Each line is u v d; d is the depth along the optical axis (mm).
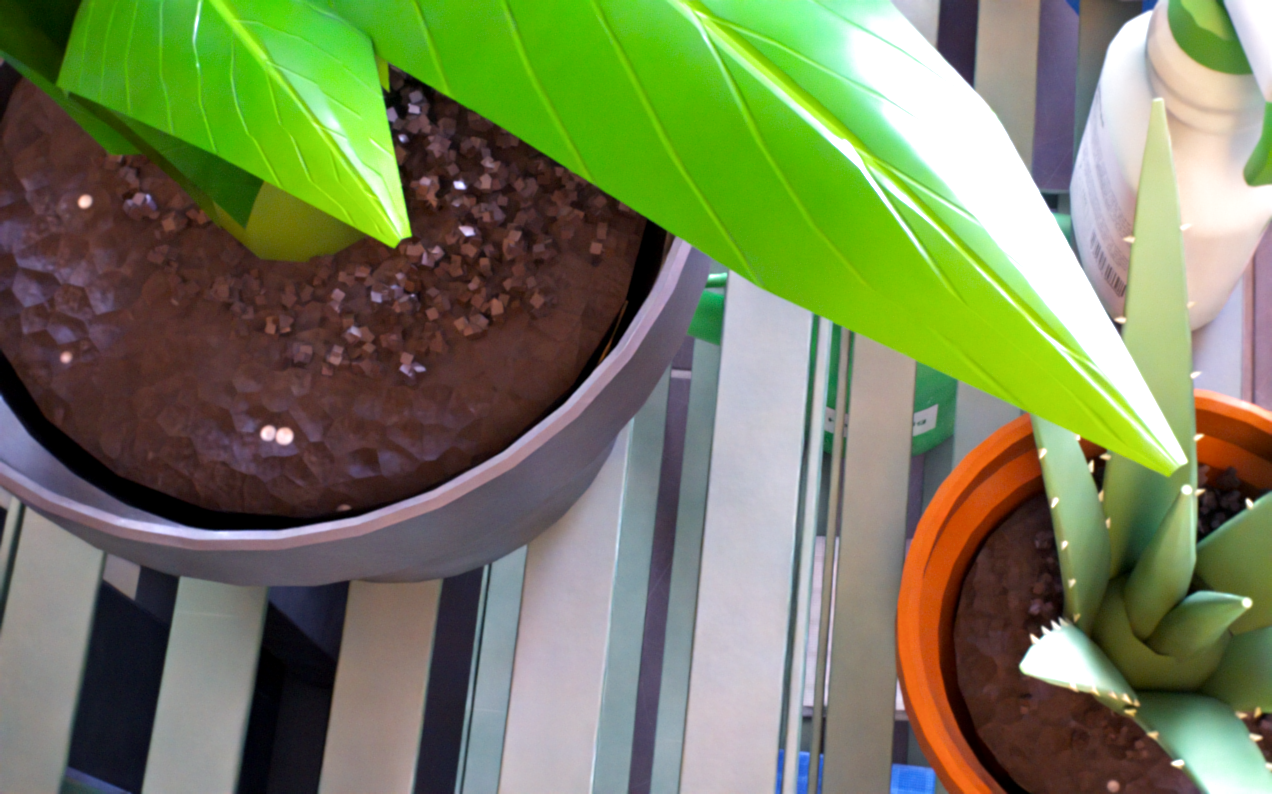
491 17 106
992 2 683
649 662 1188
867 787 605
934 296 88
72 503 329
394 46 111
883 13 99
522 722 438
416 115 359
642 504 1074
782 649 438
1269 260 1234
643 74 98
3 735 447
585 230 364
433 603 448
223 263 366
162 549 330
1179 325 442
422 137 370
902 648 506
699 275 350
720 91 95
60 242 371
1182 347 447
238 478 355
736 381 458
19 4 251
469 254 355
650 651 1190
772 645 439
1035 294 86
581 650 442
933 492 1062
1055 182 1263
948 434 1062
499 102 104
